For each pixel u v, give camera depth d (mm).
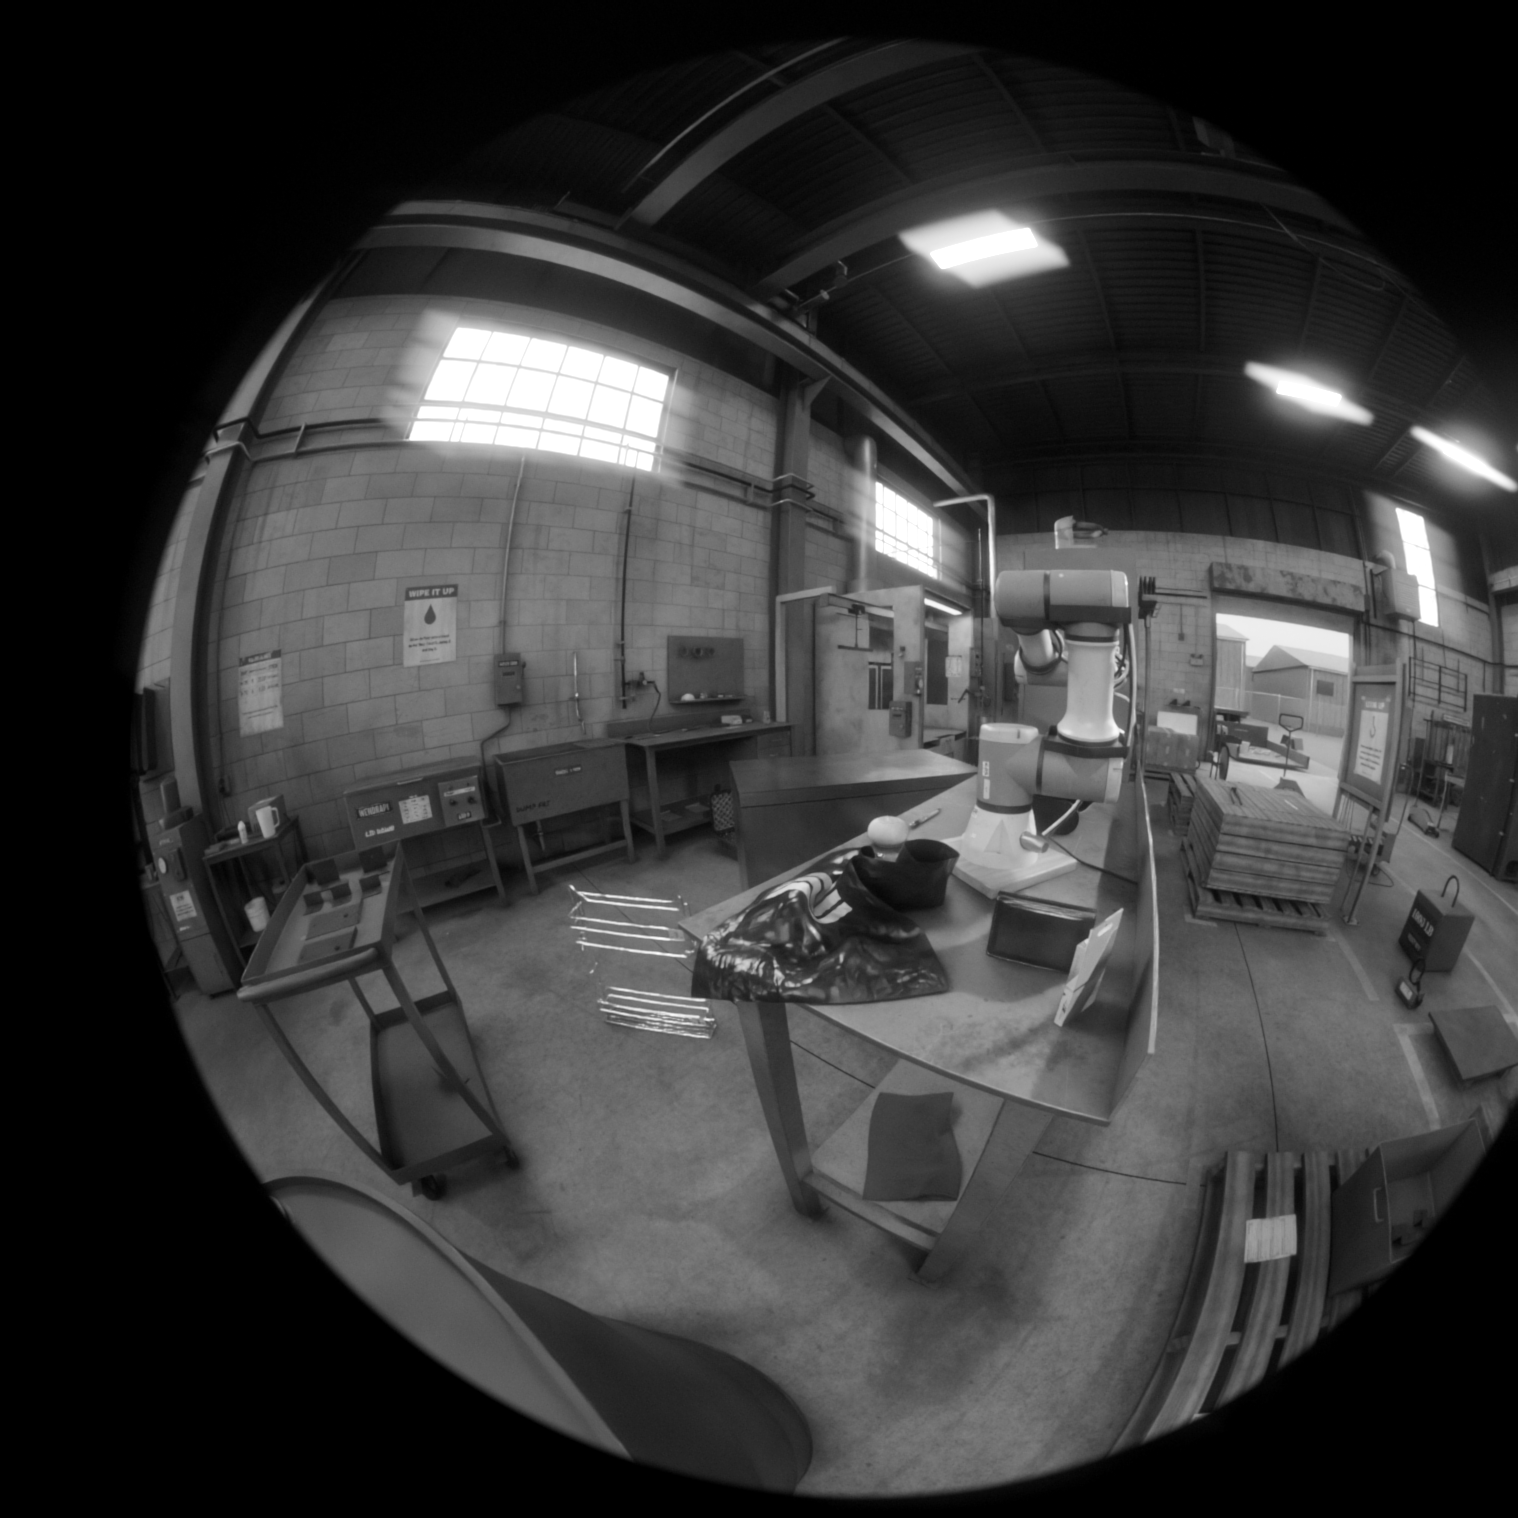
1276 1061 814
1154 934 302
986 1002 348
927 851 599
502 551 2065
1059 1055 271
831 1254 552
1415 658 3237
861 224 1545
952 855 584
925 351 4840
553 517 2322
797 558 4230
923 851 596
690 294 1894
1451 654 2389
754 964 388
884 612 4500
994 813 605
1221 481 5552
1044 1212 618
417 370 787
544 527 2288
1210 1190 472
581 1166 658
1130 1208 543
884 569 6141
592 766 2465
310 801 1036
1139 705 7465
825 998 352
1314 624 4978
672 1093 1038
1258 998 1175
